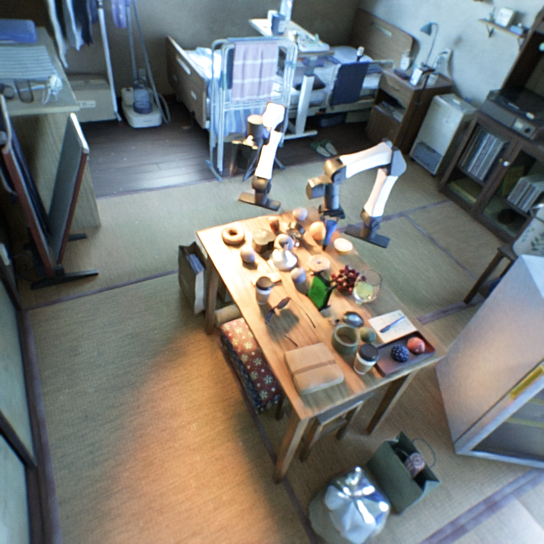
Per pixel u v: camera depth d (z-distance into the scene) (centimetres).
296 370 131.3
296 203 319.1
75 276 238.0
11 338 189.0
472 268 289.6
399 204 334.3
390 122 372.3
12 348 185.3
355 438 195.0
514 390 159.4
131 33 335.5
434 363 230.0
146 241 269.7
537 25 269.0
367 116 429.1
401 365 141.4
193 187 317.2
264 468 180.8
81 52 350.5
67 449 177.1
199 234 176.0
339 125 419.7
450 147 346.4
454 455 195.5
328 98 371.3
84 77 345.9
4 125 180.5
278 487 176.3
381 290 165.7
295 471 181.5
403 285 269.7
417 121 368.5
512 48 313.1
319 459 186.3
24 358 203.2
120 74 375.1
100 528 159.6
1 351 163.9
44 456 174.2
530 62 292.9
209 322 215.7
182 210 296.4
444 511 178.2
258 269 165.6
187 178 324.3
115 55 363.2
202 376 207.0
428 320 251.1
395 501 174.8
